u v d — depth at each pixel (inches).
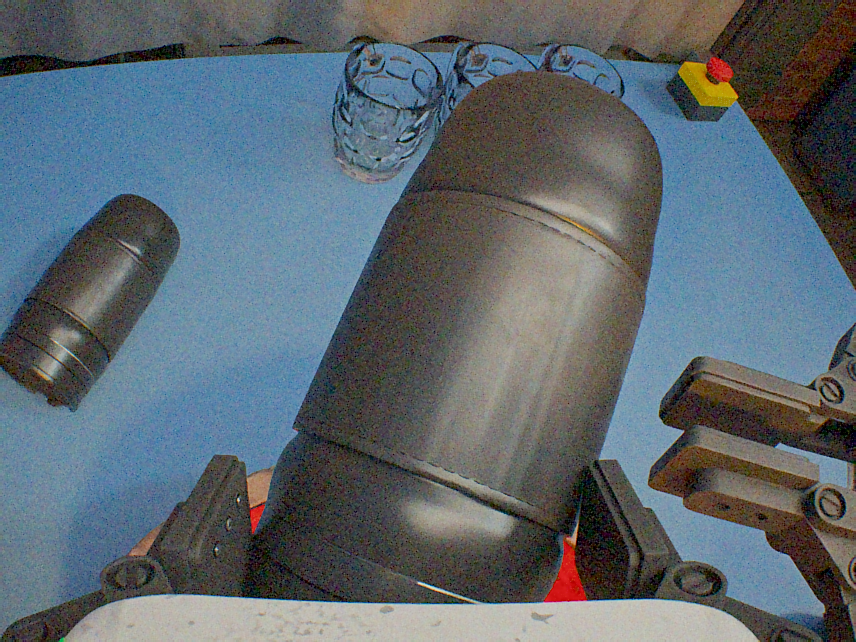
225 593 4.97
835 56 90.47
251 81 26.21
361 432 5.44
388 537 5.03
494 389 5.43
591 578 5.43
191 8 24.82
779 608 20.83
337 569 5.04
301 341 21.02
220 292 21.03
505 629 3.06
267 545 5.53
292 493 5.57
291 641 2.92
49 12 21.91
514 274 5.75
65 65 30.63
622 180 6.43
